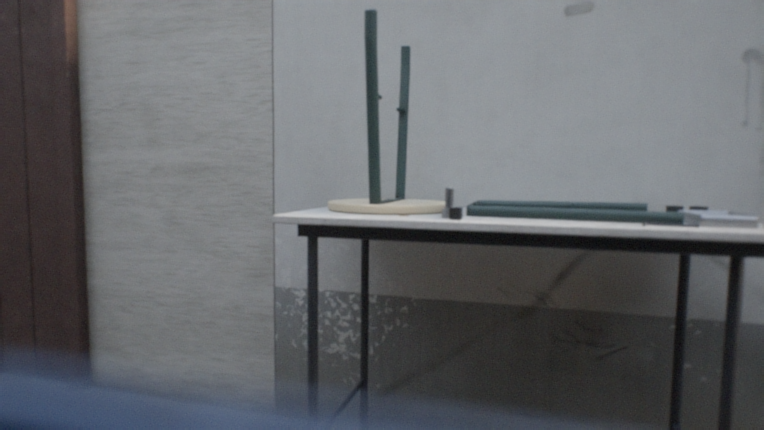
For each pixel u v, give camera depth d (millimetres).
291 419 116
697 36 1359
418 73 1566
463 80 1532
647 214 1031
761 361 1378
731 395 992
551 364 1528
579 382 1510
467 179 1552
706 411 1424
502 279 1547
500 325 1560
